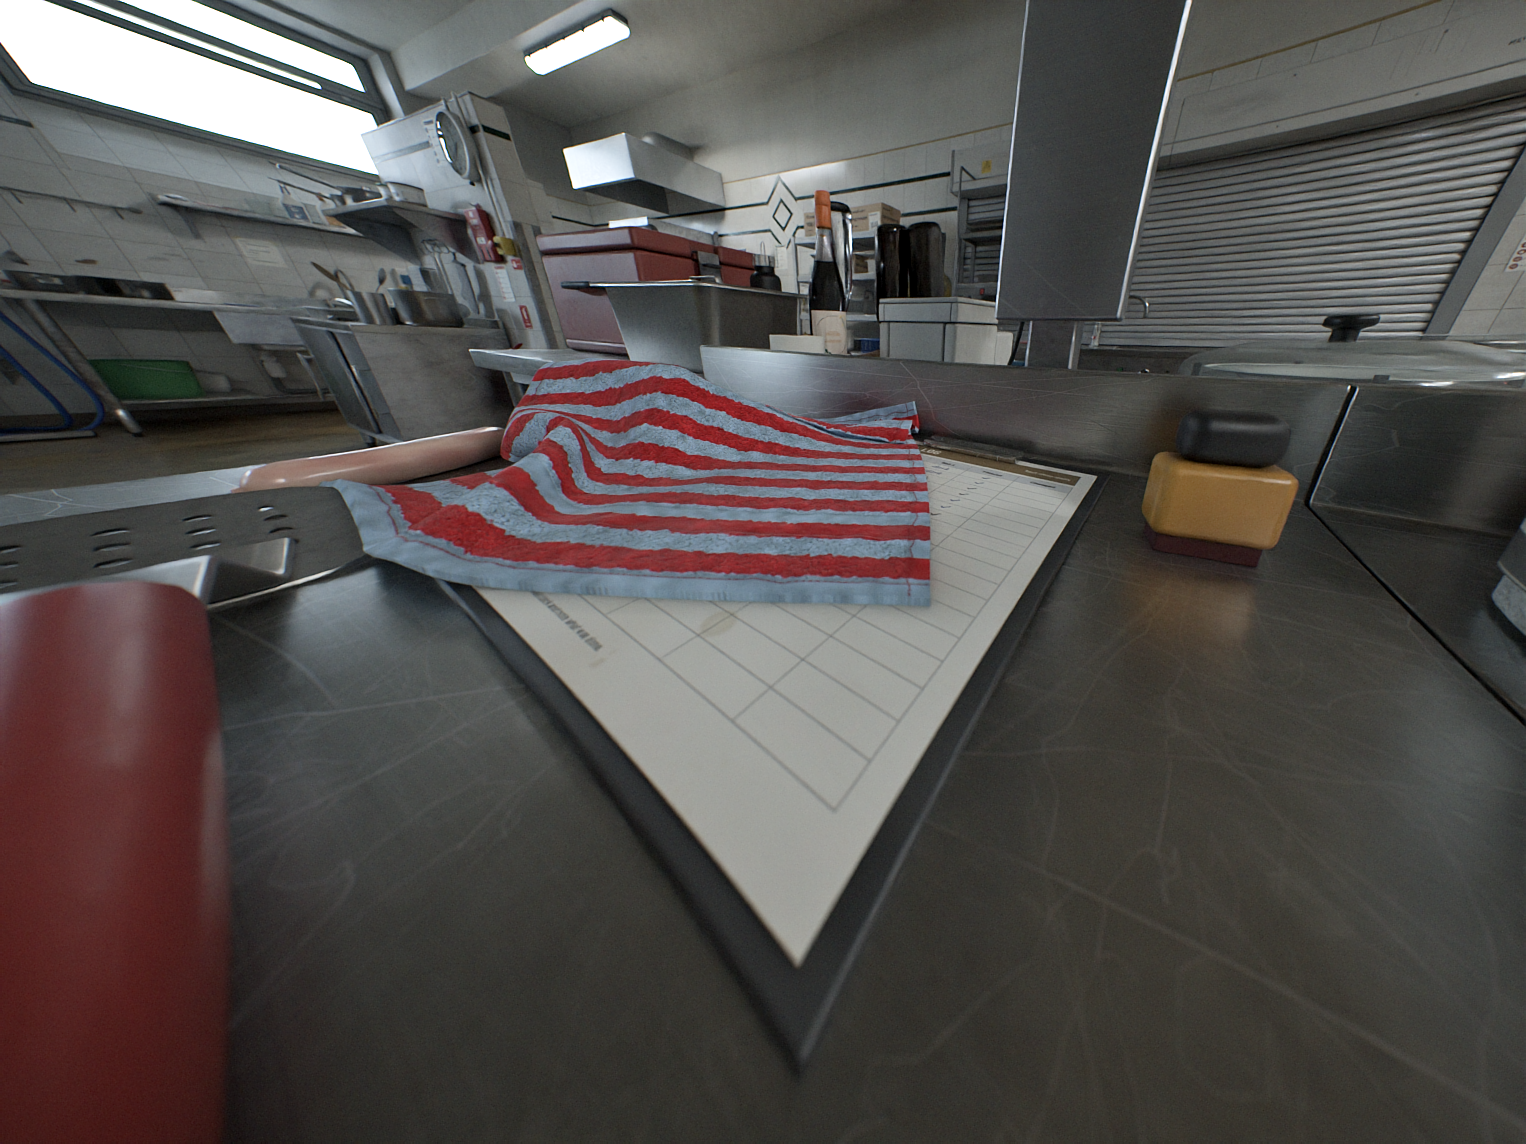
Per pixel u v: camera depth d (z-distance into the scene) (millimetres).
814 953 75
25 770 81
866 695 121
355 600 169
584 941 80
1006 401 363
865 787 98
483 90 4080
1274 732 121
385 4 3578
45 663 96
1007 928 81
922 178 3307
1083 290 349
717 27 3370
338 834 98
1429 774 114
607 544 191
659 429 313
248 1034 75
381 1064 71
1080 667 139
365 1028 74
